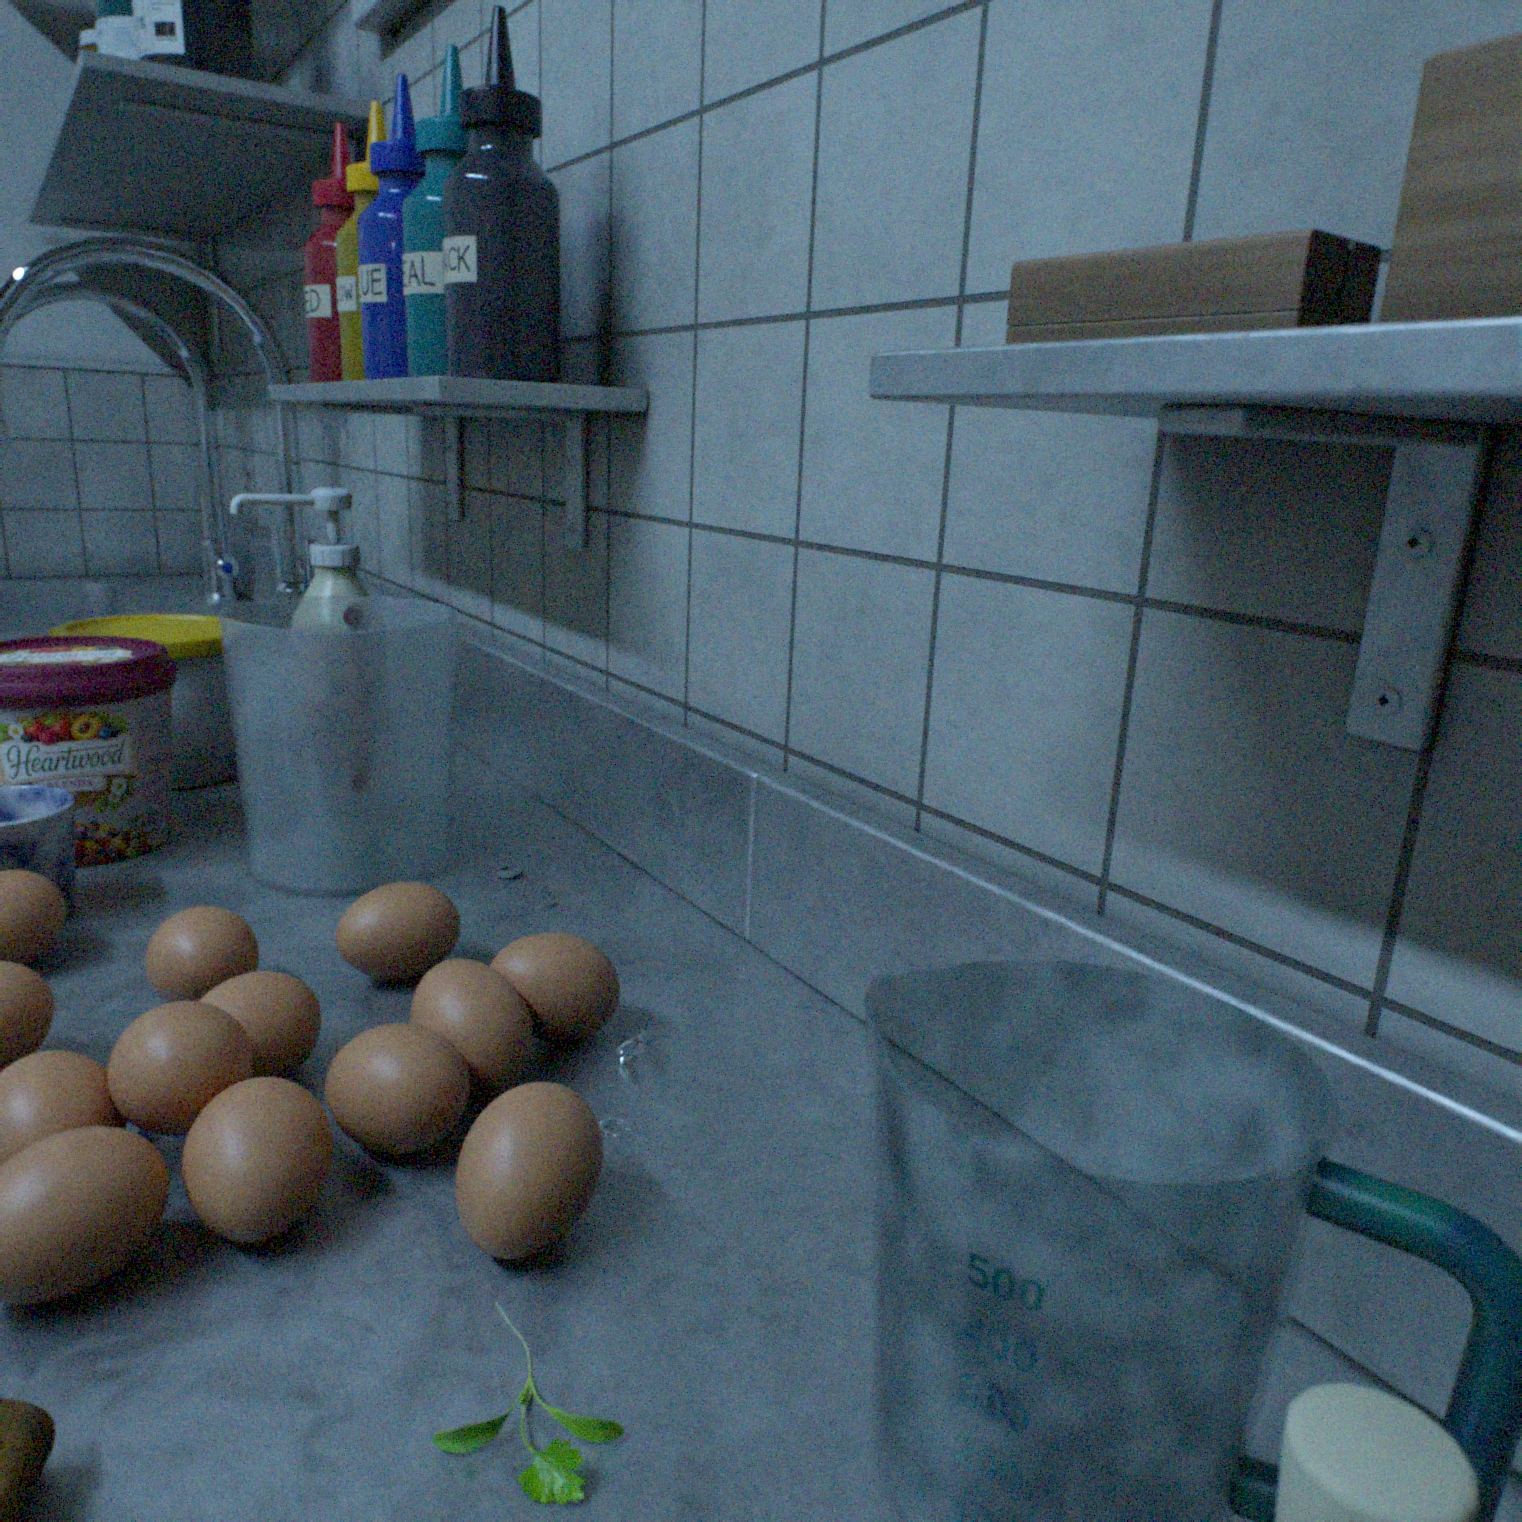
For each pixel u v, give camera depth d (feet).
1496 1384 0.730
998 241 1.386
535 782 2.655
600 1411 1.005
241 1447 0.955
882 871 1.613
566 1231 1.181
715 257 1.900
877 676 1.669
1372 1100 1.049
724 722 2.040
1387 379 0.639
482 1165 1.150
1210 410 0.799
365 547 3.843
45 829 1.843
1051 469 1.356
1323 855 1.126
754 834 1.888
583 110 2.226
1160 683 1.262
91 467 5.728
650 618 2.227
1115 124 1.231
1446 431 0.917
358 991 1.725
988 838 1.514
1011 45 1.336
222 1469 0.934
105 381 5.672
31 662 2.107
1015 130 1.345
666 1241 1.220
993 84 1.365
